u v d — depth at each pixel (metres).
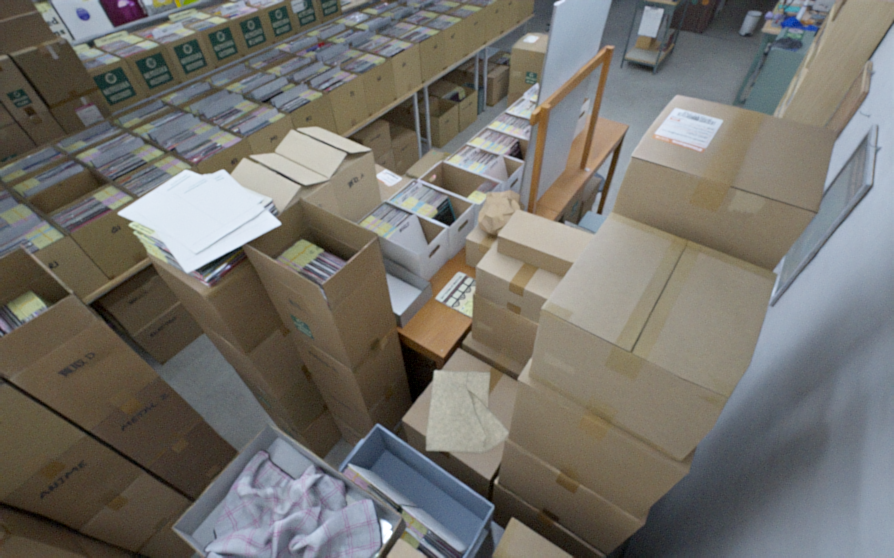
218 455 1.990
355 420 2.022
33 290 1.427
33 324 1.165
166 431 1.685
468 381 1.585
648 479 0.837
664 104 5.007
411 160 4.219
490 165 2.210
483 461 1.400
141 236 1.397
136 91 3.687
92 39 3.772
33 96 2.898
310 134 1.891
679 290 0.737
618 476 0.896
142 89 3.717
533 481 1.168
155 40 3.768
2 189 2.387
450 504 1.331
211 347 2.943
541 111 1.693
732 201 0.793
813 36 3.928
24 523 1.334
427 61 3.757
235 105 2.954
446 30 3.798
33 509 1.381
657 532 1.675
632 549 1.939
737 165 0.818
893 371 0.733
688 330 0.684
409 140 4.063
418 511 1.236
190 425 1.772
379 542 0.762
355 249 1.476
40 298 1.413
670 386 0.654
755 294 0.728
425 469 1.313
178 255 1.286
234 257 1.403
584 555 1.297
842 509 0.690
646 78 5.460
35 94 2.902
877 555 0.577
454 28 3.879
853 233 1.201
